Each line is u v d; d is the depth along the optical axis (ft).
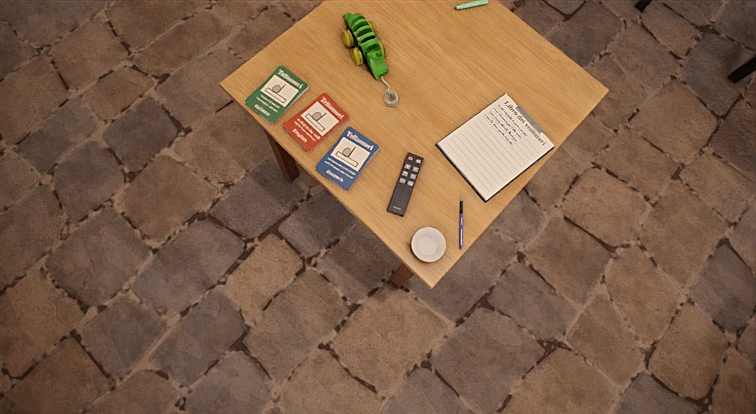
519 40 4.362
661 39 7.555
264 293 5.878
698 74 7.390
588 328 6.021
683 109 7.159
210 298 5.812
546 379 5.792
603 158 6.793
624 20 7.630
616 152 6.839
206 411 5.418
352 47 4.211
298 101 4.006
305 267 6.024
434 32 4.323
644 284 6.256
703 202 6.698
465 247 3.710
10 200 6.010
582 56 7.333
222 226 6.111
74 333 5.583
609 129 6.968
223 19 7.096
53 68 6.642
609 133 6.933
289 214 6.225
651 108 7.124
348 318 5.865
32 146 6.256
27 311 5.608
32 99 6.463
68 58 6.699
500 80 4.211
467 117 4.071
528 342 5.918
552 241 6.351
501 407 5.664
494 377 5.759
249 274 5.937
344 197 3.769
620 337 6.013
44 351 5.491
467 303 6.011
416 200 3.803
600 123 6.976
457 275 6.114
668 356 5.979
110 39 6.842
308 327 5.789
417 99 4.092
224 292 5.850
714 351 6.037
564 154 6.777
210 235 6.054
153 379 5.486
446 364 5.764
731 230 6.601
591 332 6.008
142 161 6.297
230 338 5.687
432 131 4.005
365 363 5.705
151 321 5.675
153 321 5.677
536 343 5.923
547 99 4.185
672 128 7.038
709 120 7.132
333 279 5.991
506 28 4.395
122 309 5.695
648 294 6.217
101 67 6.690
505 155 3.936
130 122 6.456
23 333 5.529
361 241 6.168
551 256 6.285
